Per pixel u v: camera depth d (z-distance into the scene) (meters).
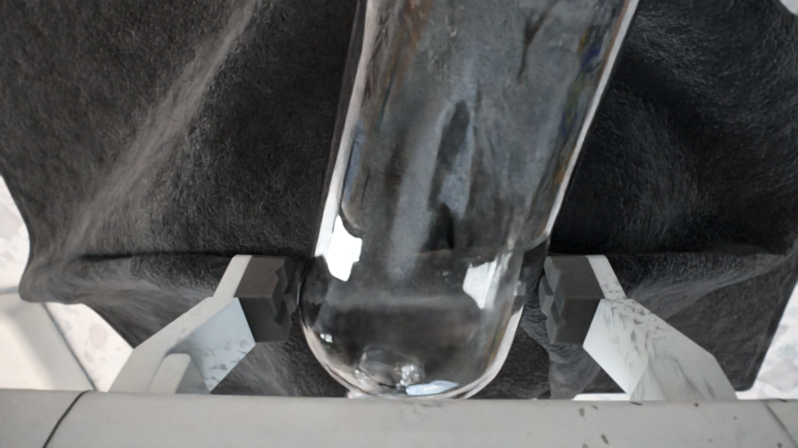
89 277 0.234
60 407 0.072
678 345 0.088
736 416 0.068
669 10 0.174
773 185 0.210
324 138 0.203
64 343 0.341
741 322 0.300
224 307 0.100
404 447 0.065
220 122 0.201
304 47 0.195
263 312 0.107
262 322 0.109
